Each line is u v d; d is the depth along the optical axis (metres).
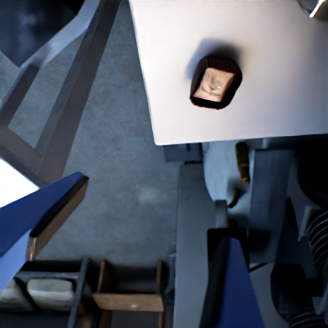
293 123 0.285
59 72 1.347
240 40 0.244
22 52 0.954
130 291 2.493
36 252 0.089
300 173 0.509
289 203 0.590
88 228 2.031
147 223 1.921
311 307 0.636
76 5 0.881
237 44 0.246
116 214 1.905
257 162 0.610
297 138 0.619
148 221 1.908
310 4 0.219
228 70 0.246
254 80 0.264
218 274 0.089
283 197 0.660
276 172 0.620
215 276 0.091
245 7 0.228
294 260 0.595
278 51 0.245
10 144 0.448
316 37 0.234
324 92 0.261
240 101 0.278
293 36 0.236
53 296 2.156
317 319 0.619
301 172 0.505
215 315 0.078
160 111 0.296
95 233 2.056
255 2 0.225
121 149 1.577
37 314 2.549
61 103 0.576
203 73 0.251
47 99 1.443
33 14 0.875
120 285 2.451
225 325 0.074
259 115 0.284
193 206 1.339
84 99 0.611
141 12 0.241
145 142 1.529
